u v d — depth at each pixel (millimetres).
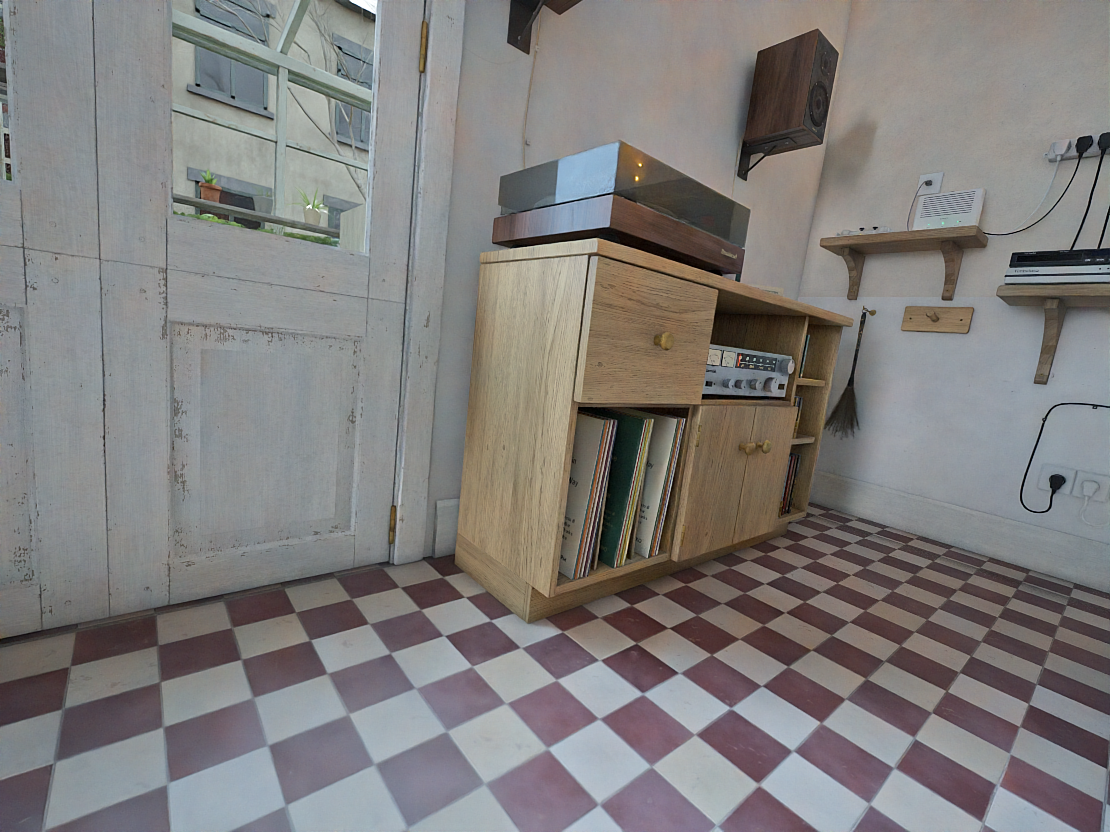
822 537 1679
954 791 682
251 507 943
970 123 1707
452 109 1025
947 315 1746
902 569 1473
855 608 1190
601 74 1268
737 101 1637
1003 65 1640
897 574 1431
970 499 1720
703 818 600
